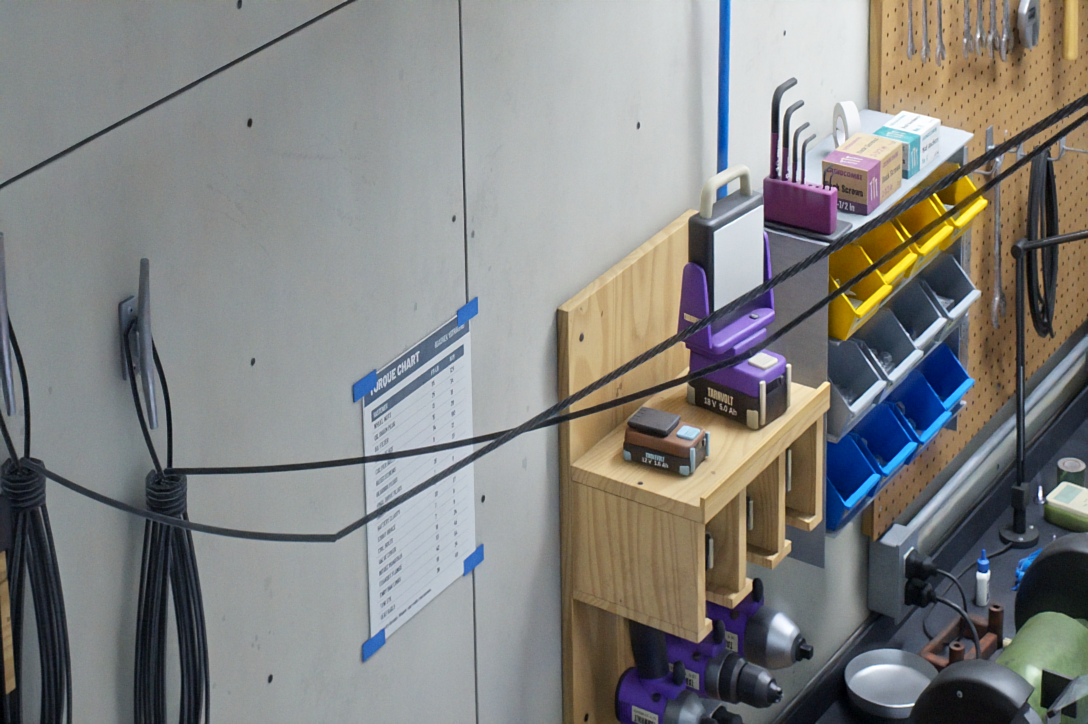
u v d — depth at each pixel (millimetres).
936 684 3749
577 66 3394
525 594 3453
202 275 2821
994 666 3731
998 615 4343
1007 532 4657
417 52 3097
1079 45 4747
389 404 3137
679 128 3634
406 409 3168
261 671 2997
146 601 2757
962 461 4608
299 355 2981
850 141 3822
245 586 2952
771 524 3563
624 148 3518
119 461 2747
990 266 4536
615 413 3548
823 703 4213
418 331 3171
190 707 2836
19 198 2575
